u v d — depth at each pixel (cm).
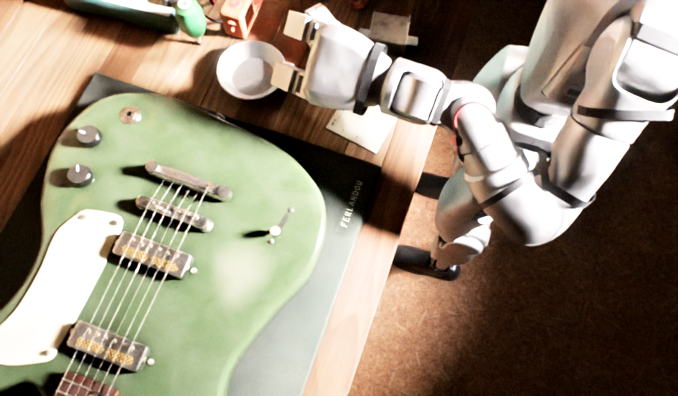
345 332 60.9
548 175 56.2
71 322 55.4
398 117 56.2
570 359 147.0
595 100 51.7
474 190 57.8
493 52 179.8
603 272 155.4
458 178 96.4
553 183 56.6
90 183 60.8
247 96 69.5
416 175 67.5
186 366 54.4
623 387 144.9
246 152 62.5
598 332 149.6
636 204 162.6
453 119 54.6
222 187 59.3
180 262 56.7
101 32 73.7
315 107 70.5
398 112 55.6
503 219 57.9
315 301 61.2
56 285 56.7
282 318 60.5
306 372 58.6
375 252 64.1
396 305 151.1
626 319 151.0
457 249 121.6
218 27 74.4
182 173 60.1
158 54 72.8
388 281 153.3
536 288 153.4
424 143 69.0
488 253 156.6
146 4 71.1
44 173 65.8
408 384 144.1
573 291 153.3
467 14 75.9
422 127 69.8
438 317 150.2
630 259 156.8
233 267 57.9
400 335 148.3
